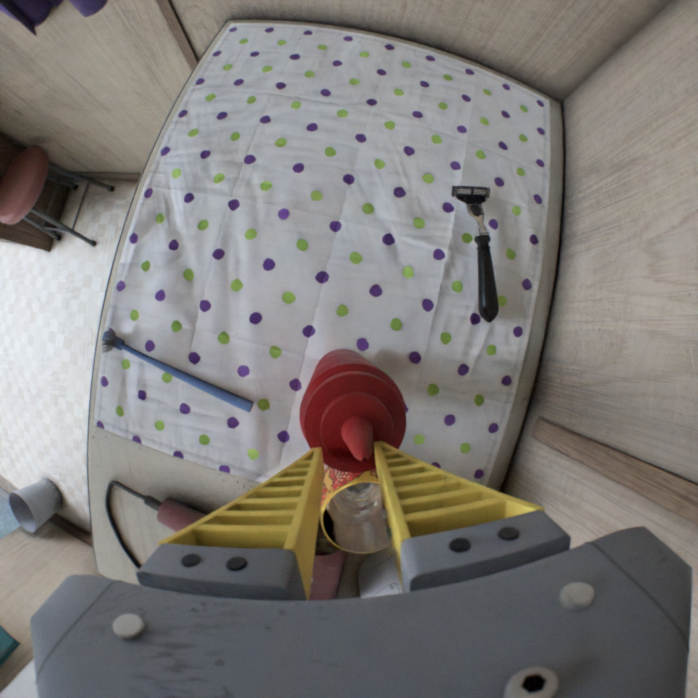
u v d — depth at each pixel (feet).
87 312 3.408
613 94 0.697
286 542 0.212
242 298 1.012
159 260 0.990
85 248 3.366
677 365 0.502
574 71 0.836
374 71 0.997
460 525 0.231
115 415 1.003
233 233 1.001
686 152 0.436
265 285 1.014
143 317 0.996
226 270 1.005
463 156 1.028
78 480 3.483
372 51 0.992
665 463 0.471
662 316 0.569
